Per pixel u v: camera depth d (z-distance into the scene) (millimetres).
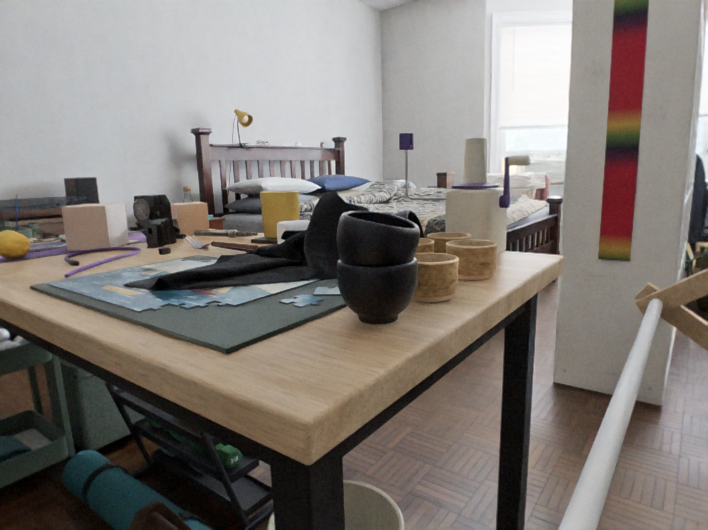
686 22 1453
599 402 1750
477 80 4754
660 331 1647
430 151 5206
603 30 1595
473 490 1291
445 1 4809
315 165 4647
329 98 4721
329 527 342
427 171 5270
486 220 714
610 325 1744
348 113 4989
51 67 2709
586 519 189
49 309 513
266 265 640
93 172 2962
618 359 1747
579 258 1772
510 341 744
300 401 288
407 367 352
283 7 4112
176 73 3356
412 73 5174
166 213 982
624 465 1371
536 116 4791
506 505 797
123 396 1266
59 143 2786
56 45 2718
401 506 1239
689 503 1200
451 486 1312
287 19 4164
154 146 3277
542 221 3247
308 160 4346
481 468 1387
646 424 1586
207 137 3397
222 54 3654
